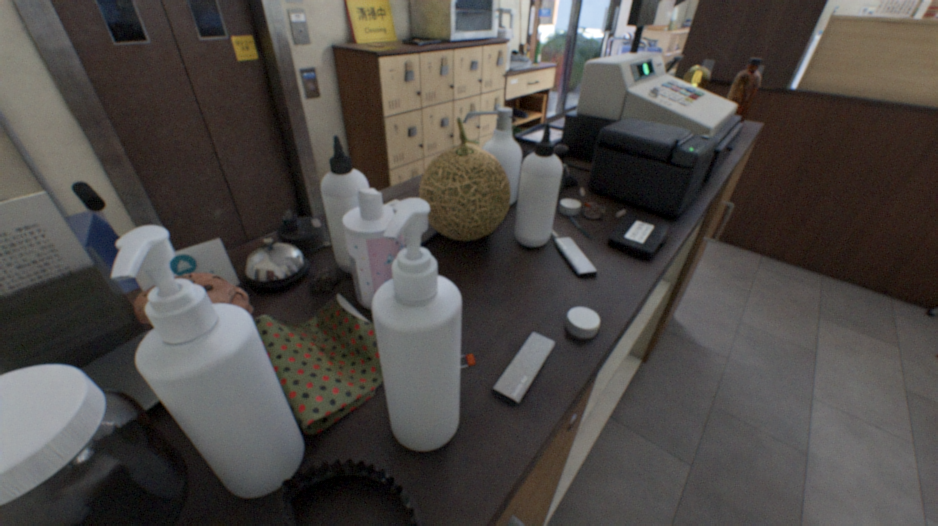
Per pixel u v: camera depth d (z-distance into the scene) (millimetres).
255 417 267
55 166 1435
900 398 1482
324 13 1976
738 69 1983
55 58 1323
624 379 1419
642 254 615
